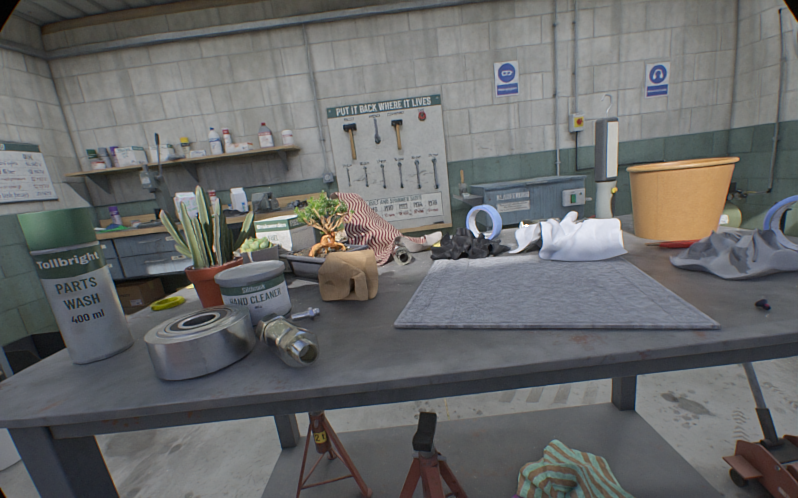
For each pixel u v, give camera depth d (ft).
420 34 9.296
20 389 1.263
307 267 2.217
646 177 2.201
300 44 9.319
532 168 10.192
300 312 1.723
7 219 7.958
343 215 2.350
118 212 10.009
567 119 9.879
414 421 4.709
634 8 9.201
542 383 1.229
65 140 9.643
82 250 1.369
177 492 4.002
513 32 9.310
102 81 9.478
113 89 9.531
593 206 10.487
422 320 1.412
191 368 1.169
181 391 1.120
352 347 1.285
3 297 7.696
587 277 1.675
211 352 1.189
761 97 8.979
